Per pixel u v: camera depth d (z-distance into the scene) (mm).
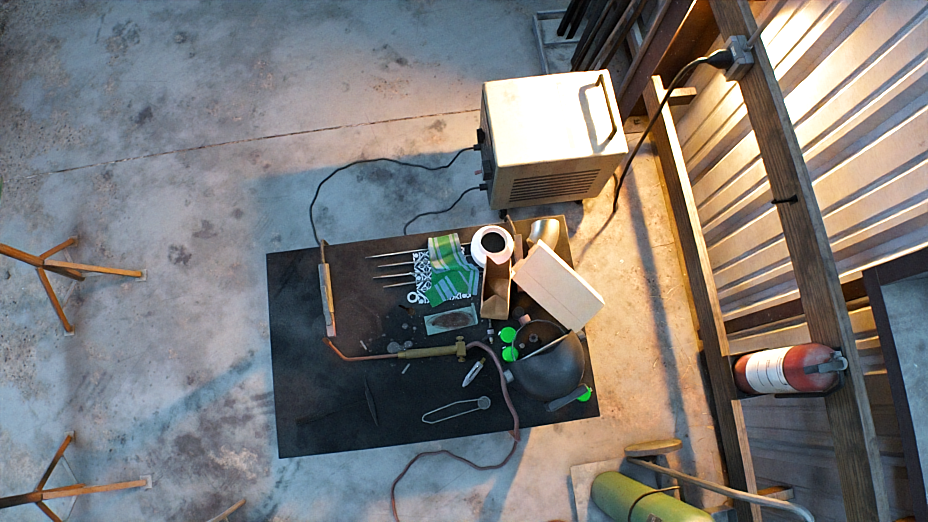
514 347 1680
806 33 1531
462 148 2752
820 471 1702
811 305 1414
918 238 1251
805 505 1796
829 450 1692
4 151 2773
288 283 1744
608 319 2532
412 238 1781
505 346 1692
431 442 2396
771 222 1874
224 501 2326
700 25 2071
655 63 2216
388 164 2732
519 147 2071
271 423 2416
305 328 1707
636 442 2390
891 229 1315
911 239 1276
